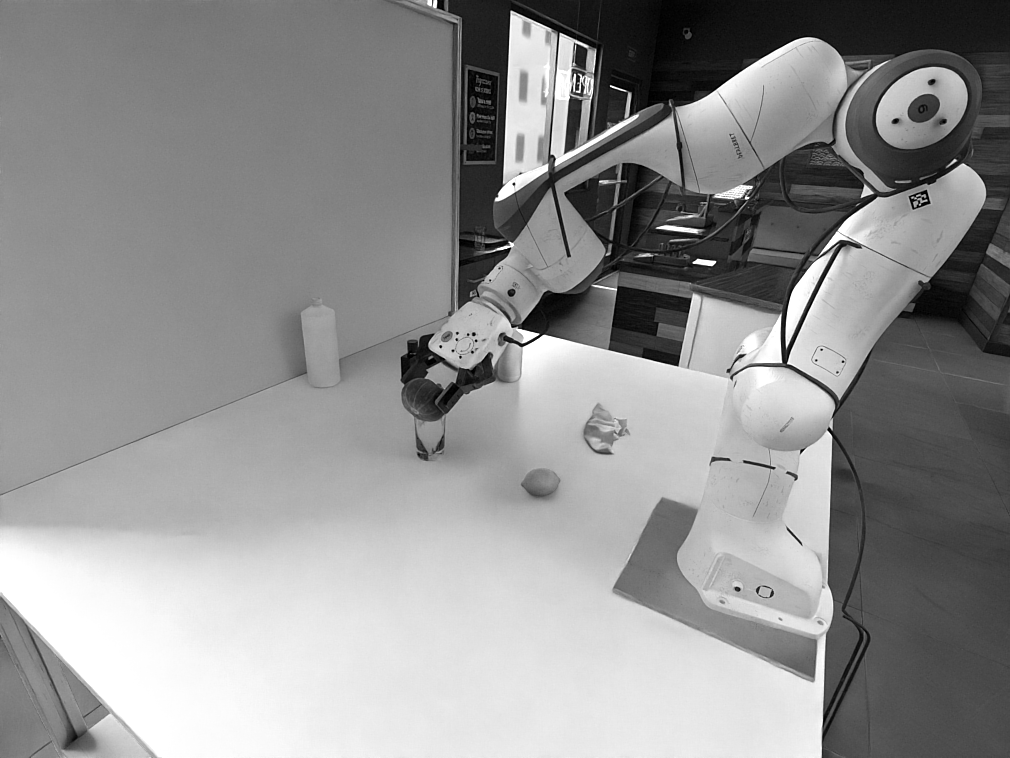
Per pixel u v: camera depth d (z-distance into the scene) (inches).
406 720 24.05
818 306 24.12
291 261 53.20
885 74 19.05
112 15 35.92
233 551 33.21
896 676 62.93
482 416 50.97
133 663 26.01
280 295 53.08
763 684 26.46
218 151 44.28
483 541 35.04
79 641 26.98
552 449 46.01
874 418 125.61
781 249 230.02
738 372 27.11
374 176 59.92
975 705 59.99
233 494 38.40
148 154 39.87
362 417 49.74
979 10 180.47
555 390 57.10
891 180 20.79
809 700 25.79
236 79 44.08
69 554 32.37
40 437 38.42
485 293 31.27
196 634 27.65
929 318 208.58
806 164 218.94
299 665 26.30
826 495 41.53
